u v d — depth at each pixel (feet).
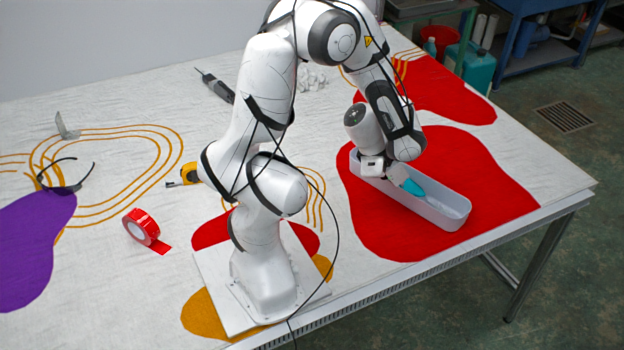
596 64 12.369
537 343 6.843
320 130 5.705
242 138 3.158
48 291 4.075
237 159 3.283
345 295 4.115
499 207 4.871
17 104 5.956
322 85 6.264
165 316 3.930
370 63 3.417
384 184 4.863
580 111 10.878
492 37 11.782
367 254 4.418
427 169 5.255
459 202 4.705
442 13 8.838
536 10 10.188
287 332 3.861
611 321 7.115
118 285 4.131
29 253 4.352
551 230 5.735
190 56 6.744
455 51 10.534
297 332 3.957
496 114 6.002
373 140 4.129
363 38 3.276
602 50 12.895
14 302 3.994
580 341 6.878
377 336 6.872
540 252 6.024
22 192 4.891
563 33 13.543
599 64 12.372
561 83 11.698
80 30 5.872
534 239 8.200
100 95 6.127
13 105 5.940
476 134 5.709
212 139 5.548
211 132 5.639
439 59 11.578
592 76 11.953
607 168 9.527
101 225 4.602
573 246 8.108
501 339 6.876
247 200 3.317
